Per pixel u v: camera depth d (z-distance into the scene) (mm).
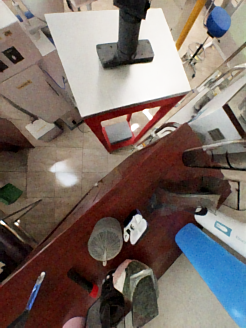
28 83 444
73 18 203
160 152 215
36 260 167
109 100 213
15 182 944
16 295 159
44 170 995
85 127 1080
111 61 206
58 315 170
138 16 150
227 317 128
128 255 197
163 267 210
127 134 835
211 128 318
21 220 944
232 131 273
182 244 190
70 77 199
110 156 1121
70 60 200
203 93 510
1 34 292
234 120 251
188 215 224
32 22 366
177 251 217
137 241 146
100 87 210
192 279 181
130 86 223
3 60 339
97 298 183
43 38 402
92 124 255
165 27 245
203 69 1402
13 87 418
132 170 204
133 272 161
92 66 208
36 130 854
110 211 193
